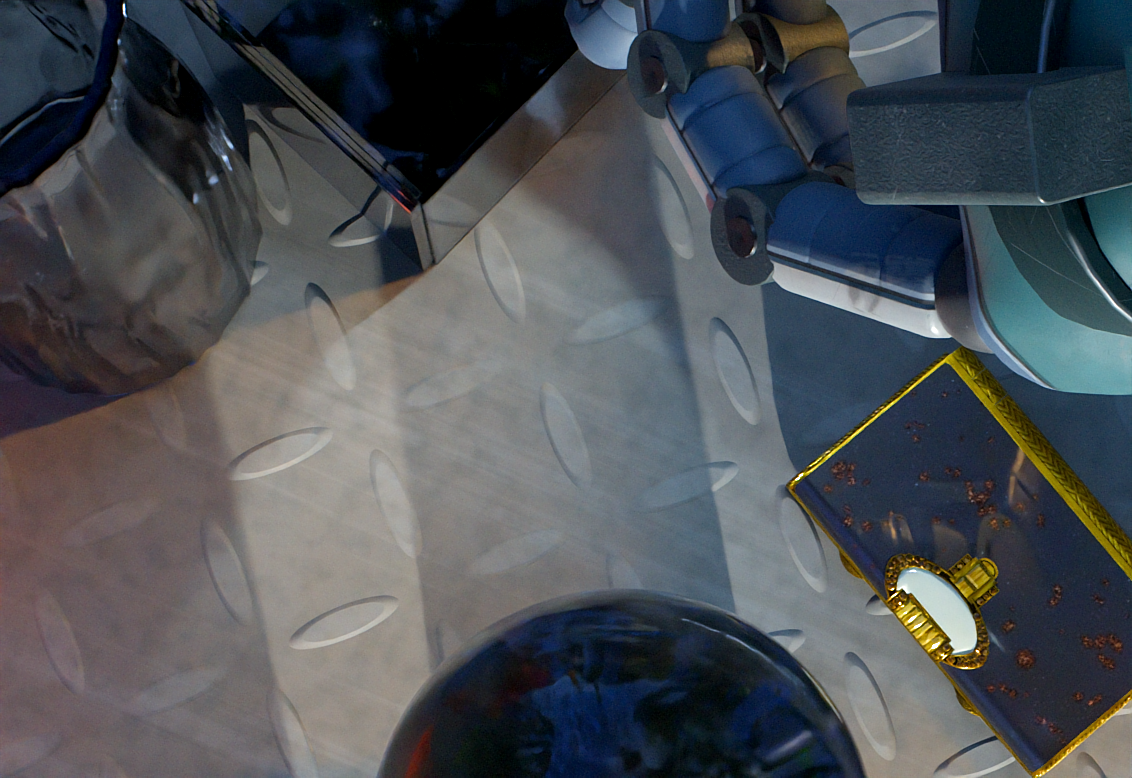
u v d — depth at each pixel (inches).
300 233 27.08
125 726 26.84
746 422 27.72
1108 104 12.93
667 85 15.87
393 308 27.21
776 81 16.32
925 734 27.98
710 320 27.67
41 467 26.71
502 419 27.37
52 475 26.72
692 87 15.78
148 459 26.86
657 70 15.86
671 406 27.62
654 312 27.59
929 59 27.99
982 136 12.81
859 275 15.19
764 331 27.75
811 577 27.82
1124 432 28.28
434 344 27.27
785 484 27.78
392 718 27.22
